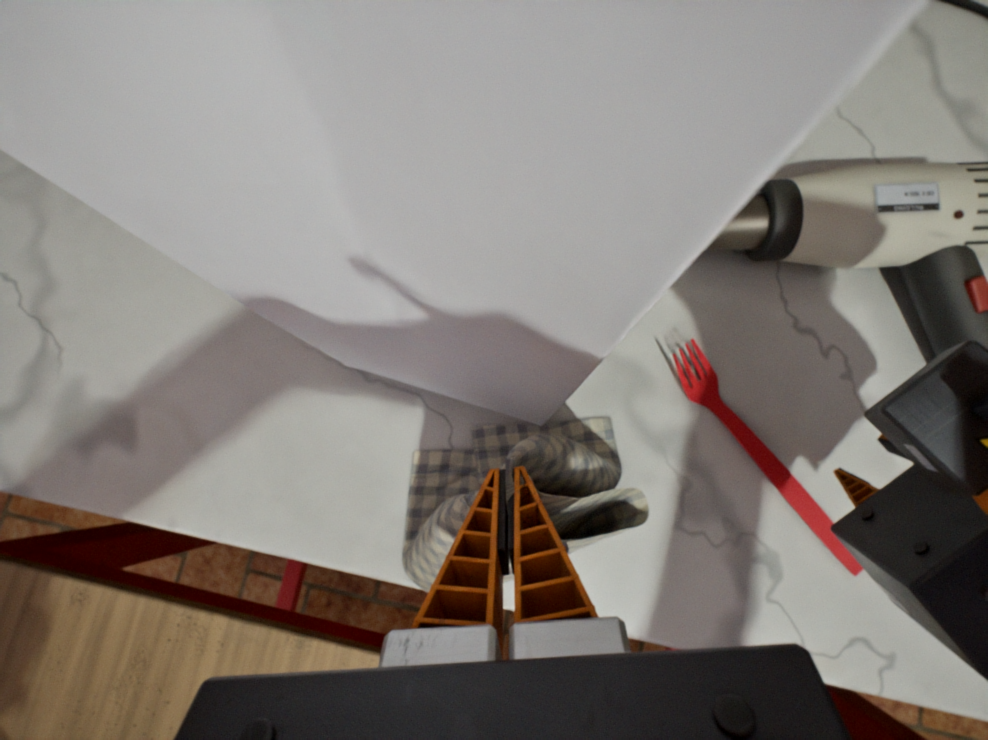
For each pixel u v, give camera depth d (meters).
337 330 0.252
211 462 0.398
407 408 0.403
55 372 0.413
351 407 0.404
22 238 0.434
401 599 1.231
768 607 0.372
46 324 0.420
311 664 0.401
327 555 0.385
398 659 0.113
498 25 0.057
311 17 0.078
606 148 0.063
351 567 0.383
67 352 0.416
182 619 0.409
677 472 0.390
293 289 0.202
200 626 0.408
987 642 0.214
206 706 0.095
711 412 0.397
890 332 0.405
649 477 0.390
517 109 0.067
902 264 0.381
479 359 0.220
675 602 0.374
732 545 0.380
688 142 0.054
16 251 0.432
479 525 0.158
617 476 0.351
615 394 0.401
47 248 0.432
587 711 0.086
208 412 0.405
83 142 0.118
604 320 0.113
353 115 0.096
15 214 0.438
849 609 0.371
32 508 1.285
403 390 0.405
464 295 0.153
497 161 0.081
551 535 0.143
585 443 0.393
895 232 0.354
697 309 0.411
